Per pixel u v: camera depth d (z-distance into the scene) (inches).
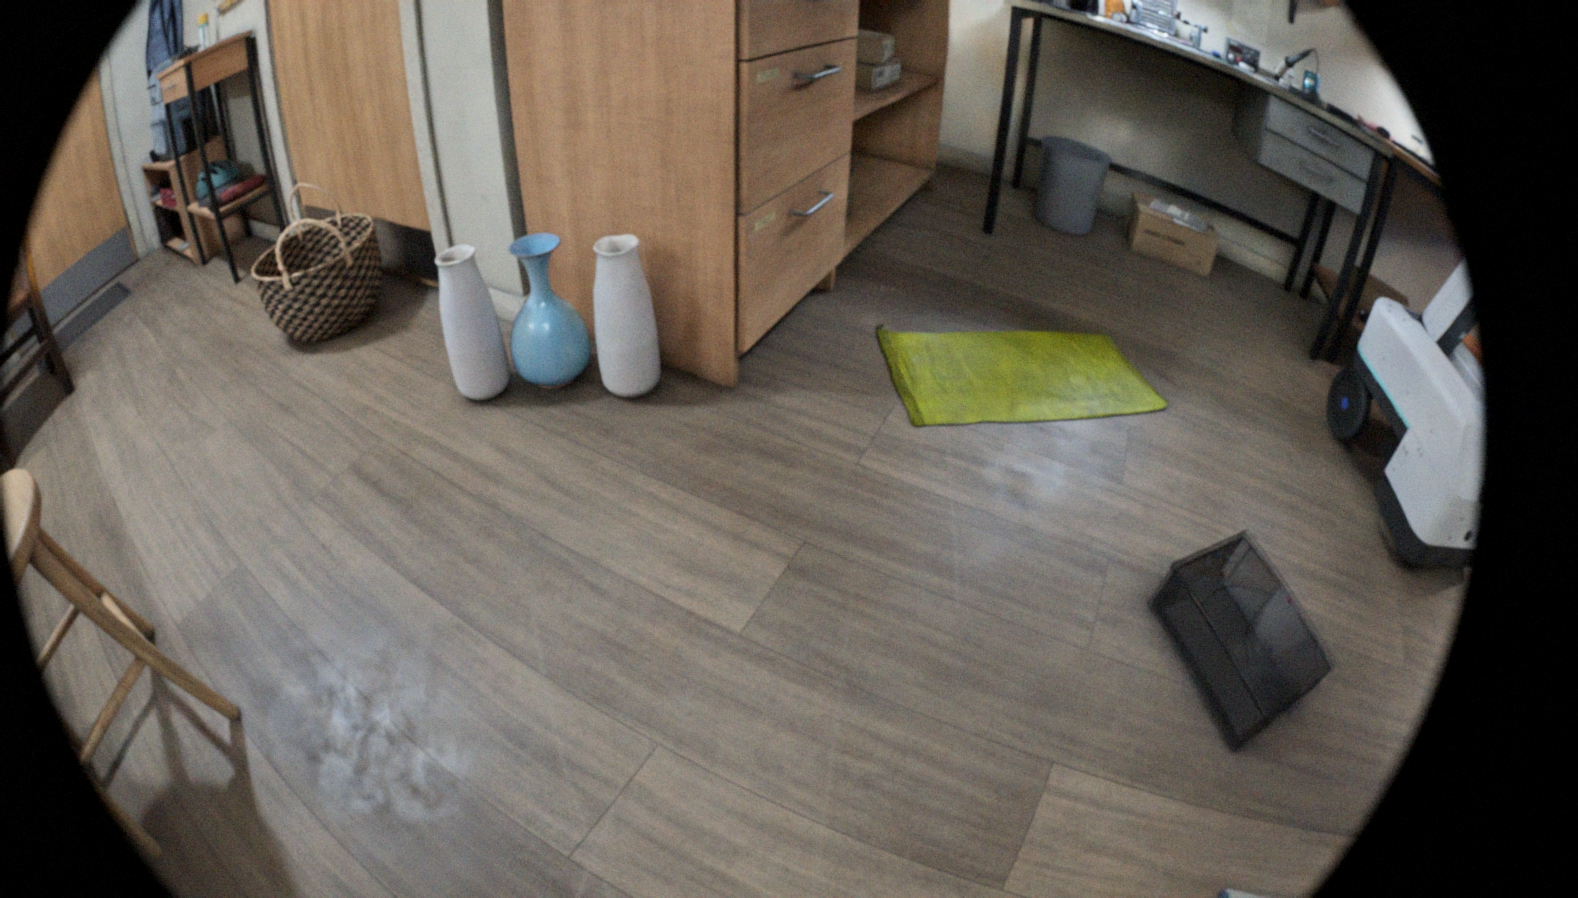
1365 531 37.34
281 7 49.89
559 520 40.63
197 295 67.87
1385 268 59.17
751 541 39.63
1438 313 33.63
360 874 22.36
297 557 37.10
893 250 68.99
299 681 30.27
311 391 50.69
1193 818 23.91
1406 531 32.33
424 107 47.65
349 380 51.78
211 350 56.81
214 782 23.94
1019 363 53.48
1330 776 22.92
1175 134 71.29
